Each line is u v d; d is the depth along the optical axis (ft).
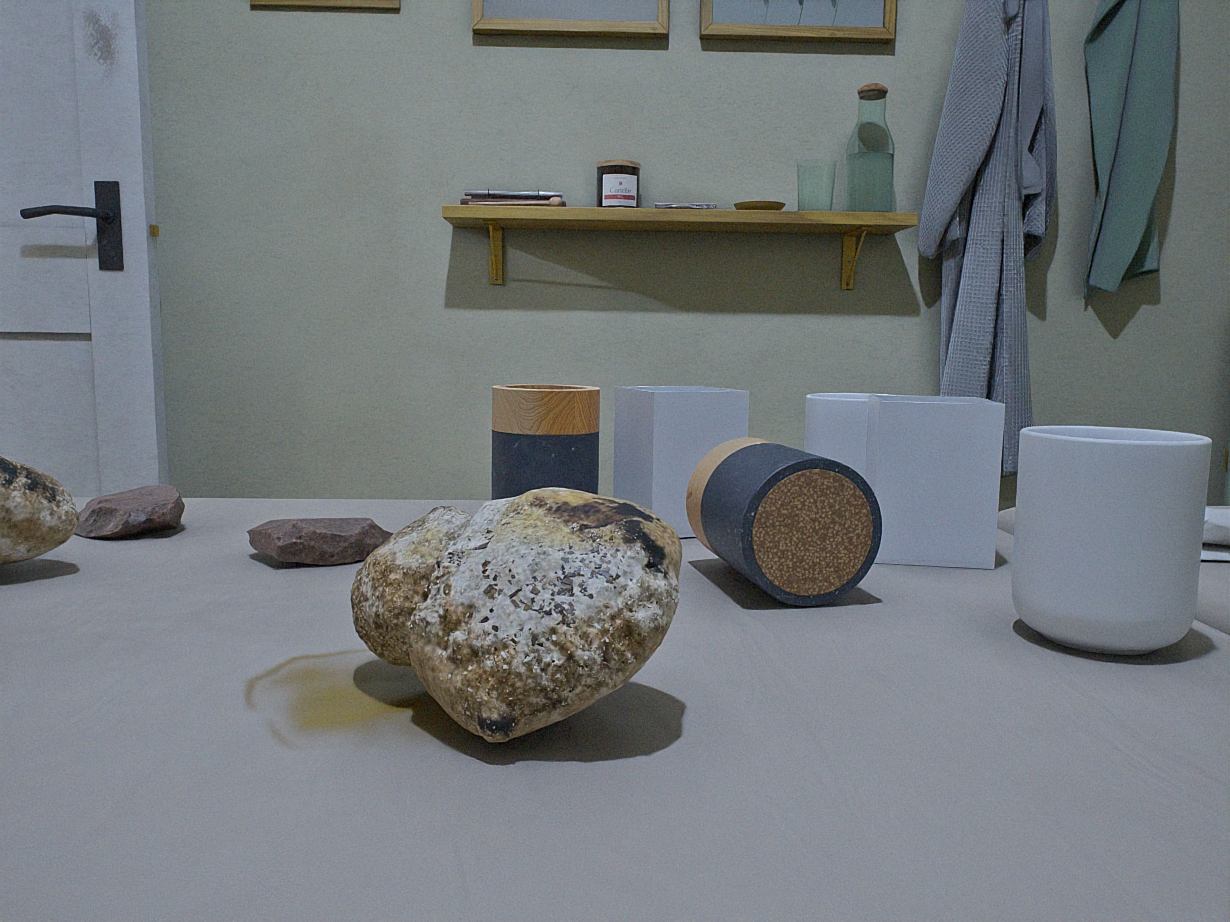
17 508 1.681
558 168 5.773
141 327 5.360
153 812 0.906
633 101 5.734
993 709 1.189
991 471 1.900
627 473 2.273
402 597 1.141
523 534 1.095
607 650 1.014
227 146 5.698
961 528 1.925
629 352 5.935
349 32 5.633
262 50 5.631
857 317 5.949
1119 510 1.332
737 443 1.865
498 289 5.859
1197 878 0.817
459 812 0.914
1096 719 1.161
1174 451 1.314
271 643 1.406
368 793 0.949
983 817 0.917
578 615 1.028
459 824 0.891
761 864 0.830
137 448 5.450
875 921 0.750
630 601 1.033
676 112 5.751
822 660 1.363
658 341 5.931
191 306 5.816
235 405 5.904
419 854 0.839
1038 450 1.412
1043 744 1.087
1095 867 0.832
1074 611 1.378
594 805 0.931
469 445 5.982
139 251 5.304
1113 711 1.187
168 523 2.150
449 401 5.941
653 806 0.930
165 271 5.784
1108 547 1.344
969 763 1.035
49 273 5.306
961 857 0.845
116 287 5.326
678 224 5.493
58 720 1.118
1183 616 1.362
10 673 1.269
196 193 5.729
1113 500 1.334
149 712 1.145
